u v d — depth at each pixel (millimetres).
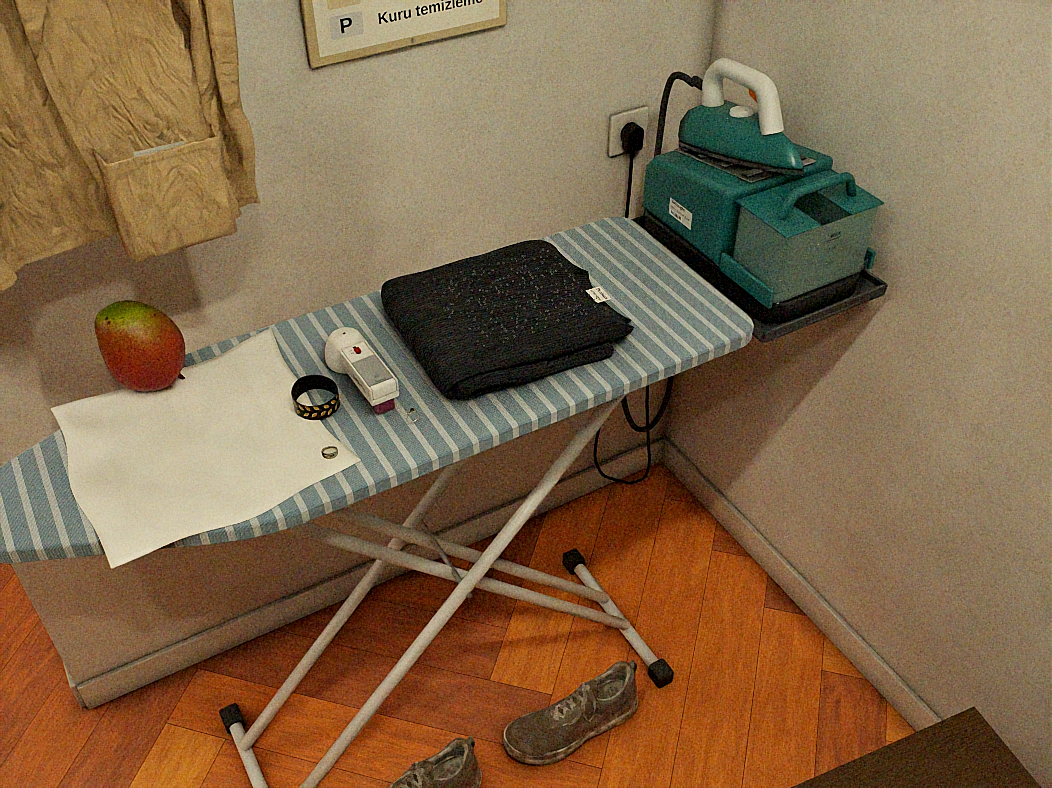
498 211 1850
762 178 1553
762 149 1558
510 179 1821
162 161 1167
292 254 1682
